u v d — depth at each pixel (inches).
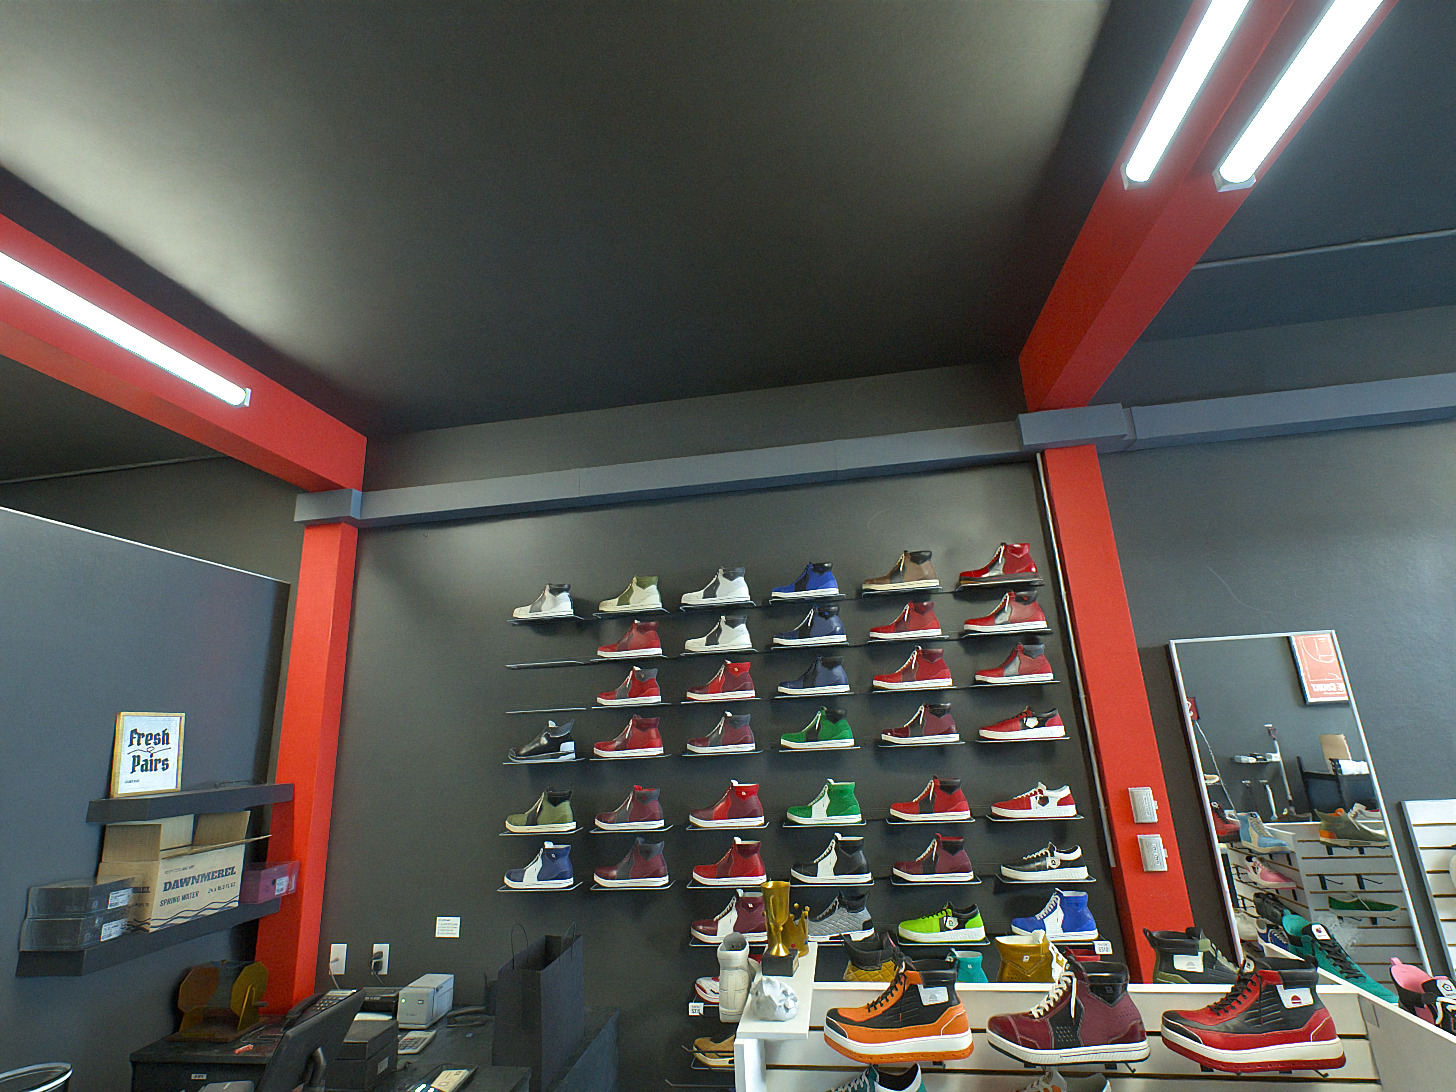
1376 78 70.57
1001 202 84.98
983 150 77.08
